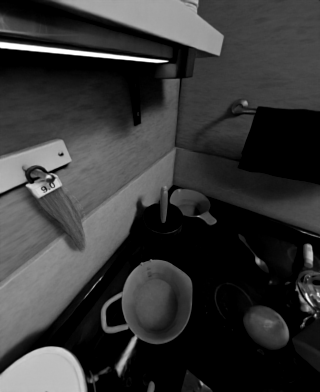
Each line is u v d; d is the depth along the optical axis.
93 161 0.236
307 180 0.331
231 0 0.270
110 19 0.075
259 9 0.260
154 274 0.332
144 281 0.329
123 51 0.097
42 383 0.161
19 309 0.202
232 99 0.350
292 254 0.385
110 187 0.292
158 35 0.108
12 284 0.182
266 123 0.295
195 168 0.497
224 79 0.337
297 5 0.238
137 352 0.253
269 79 0.300
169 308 0.296
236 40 0.294
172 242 0.357
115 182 0.300
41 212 0.192
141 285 0.326
